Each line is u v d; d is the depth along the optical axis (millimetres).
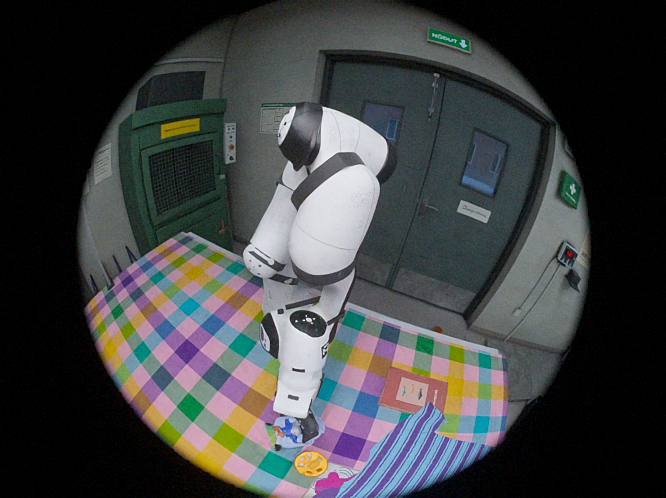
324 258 293
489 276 1685
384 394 525
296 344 327
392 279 2188
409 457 352
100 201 903
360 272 2316
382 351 682
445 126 1310
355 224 278
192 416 370
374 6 773
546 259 1171
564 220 946
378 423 461
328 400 518
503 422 370
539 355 1416
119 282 676
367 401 523
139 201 969
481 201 1453
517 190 1250
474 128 1206
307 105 263
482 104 1072
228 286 838
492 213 1448
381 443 403
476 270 1735
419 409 477
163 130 932
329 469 327
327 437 417
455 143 1341
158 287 738
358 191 260
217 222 1738
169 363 487
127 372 369
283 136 281
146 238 1128
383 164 335
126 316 554
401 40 928
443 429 421
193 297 748
